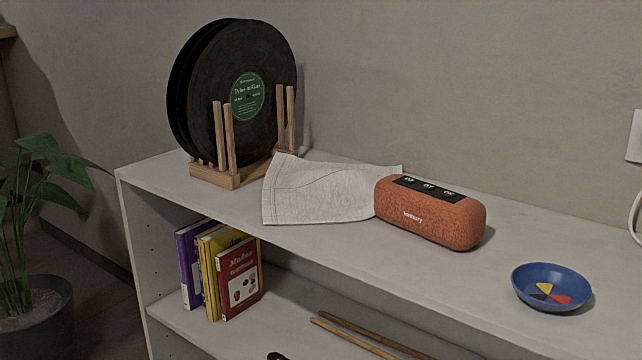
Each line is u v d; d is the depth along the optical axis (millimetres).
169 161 1190
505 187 975
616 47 785
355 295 1289
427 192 823
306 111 1232
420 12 973
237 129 1069
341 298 1303
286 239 852
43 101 2143
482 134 971
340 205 951
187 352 1431
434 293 707
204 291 1205
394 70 1047
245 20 998
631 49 773
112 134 1853
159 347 1348
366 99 1113
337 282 1315
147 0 1485
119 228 2051
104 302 2051
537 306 651
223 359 1117
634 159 808
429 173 1071
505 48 894
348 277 1285
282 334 1182
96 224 2179
